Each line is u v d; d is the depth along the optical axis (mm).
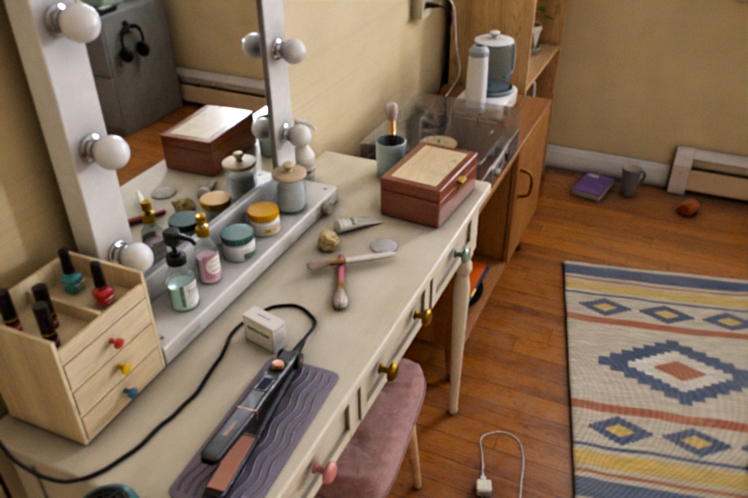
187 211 1237
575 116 3209
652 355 2214
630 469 1839
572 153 3293
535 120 2274
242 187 1383
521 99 2434
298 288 1282
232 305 1240
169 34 1093
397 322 1199
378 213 1512
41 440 981
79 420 943
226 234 1281
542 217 2963
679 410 2015
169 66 1110
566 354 2232
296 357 1068
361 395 1161
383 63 2085
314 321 1187
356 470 1311
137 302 1003
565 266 2629
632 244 2779
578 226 2899
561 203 3064
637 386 2098
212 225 1308
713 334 2295
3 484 962
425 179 1448
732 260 2677
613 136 3182
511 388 2105
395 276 1311
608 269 2608
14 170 981
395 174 1468
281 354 1069
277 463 941
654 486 1793
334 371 1094
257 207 1368
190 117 1186
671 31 2858
